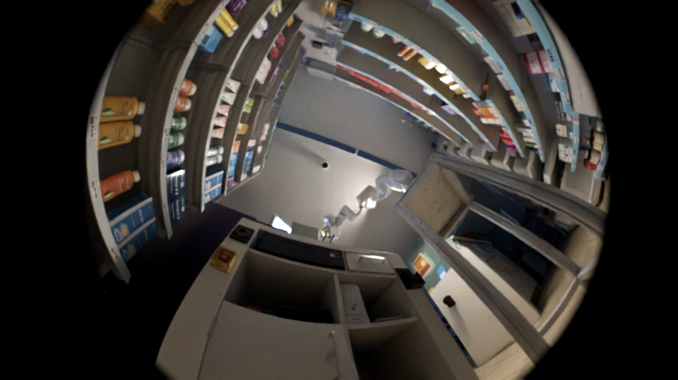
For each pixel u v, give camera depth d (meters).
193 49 0.183
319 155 1.919
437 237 0.382
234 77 0.616
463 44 0.456
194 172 0.507
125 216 0.109
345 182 2.073
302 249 0.589
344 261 0.630
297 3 0.510
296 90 1.641
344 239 2.332
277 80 1.026
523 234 0.331
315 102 1.725
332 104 1.764
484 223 3.028
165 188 0.285
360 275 0.572
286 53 0.948
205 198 0.587
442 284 1.227
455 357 0.190
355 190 2.128
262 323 0.242
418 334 0.349
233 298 0.325
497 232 3.431
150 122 0.213
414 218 0.505
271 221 0.962
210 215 0.723
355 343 0.387
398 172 0.953
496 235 3.472
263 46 0.591
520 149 0.628
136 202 0.163
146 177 0.252
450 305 0.951
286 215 2.071
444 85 0.727
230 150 0.705
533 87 0.305
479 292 0.191
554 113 0.273
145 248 0.244
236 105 0.671
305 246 0.615
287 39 0.760
